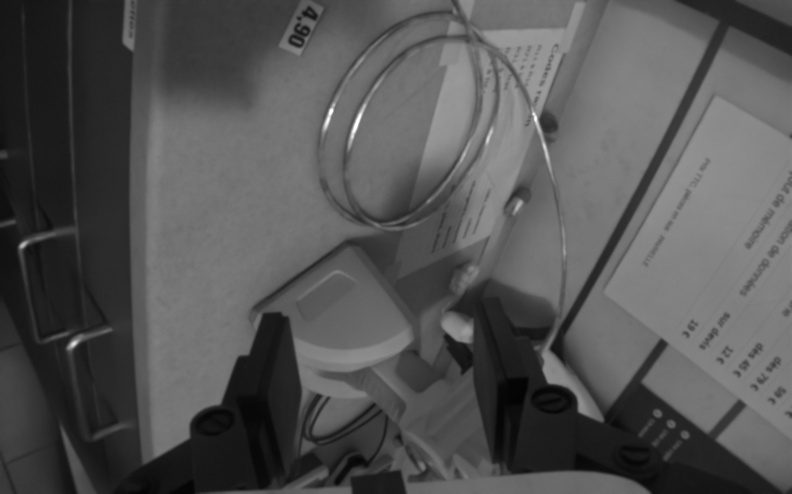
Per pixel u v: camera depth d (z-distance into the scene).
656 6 0.425
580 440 0.117
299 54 0.267
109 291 0.386
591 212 0.519
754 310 0.430
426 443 0.309
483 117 0.419
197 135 0.254
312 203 0.340
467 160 0.439
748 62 0.387
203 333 0.338
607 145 0.490
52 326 0.613
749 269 0.425
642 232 0.486
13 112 0.506
